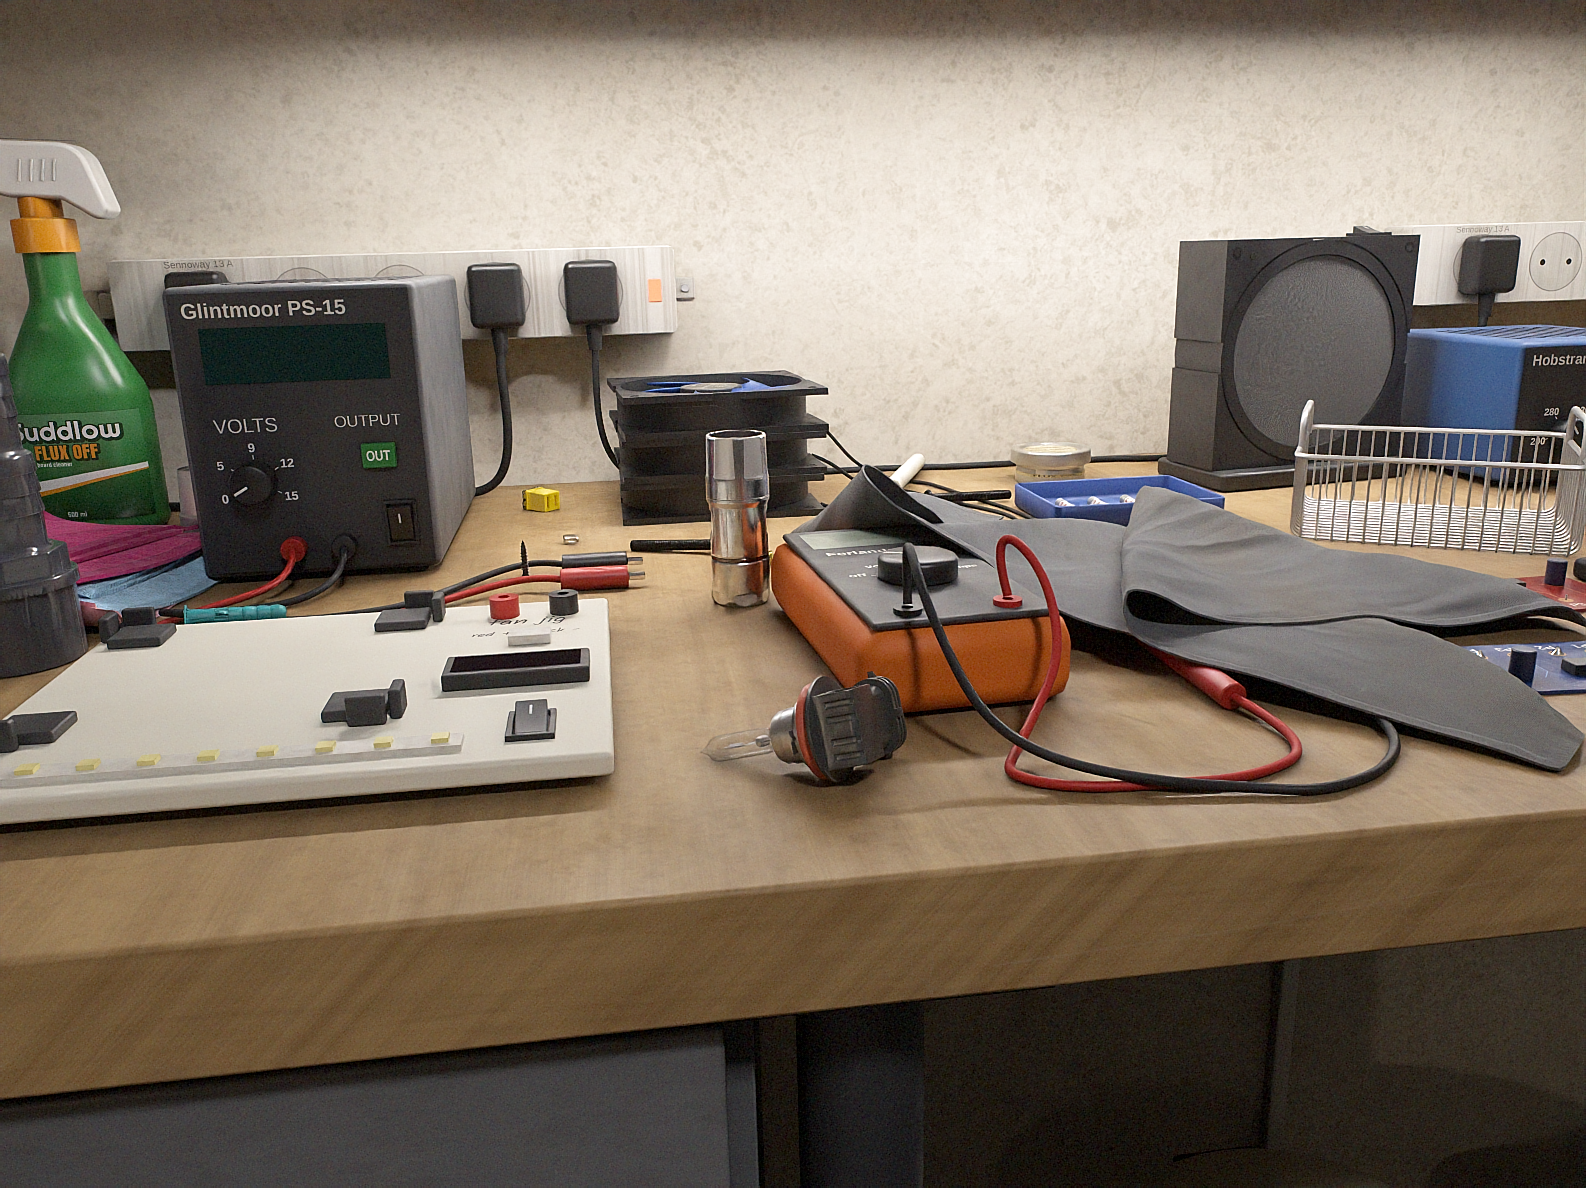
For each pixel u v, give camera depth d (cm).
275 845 34.1
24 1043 29.4
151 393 82.0
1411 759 37.6
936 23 82.8
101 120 77.4
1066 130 85.9
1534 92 89.8
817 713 36.3
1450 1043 112.4
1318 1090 111.7
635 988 31.4
